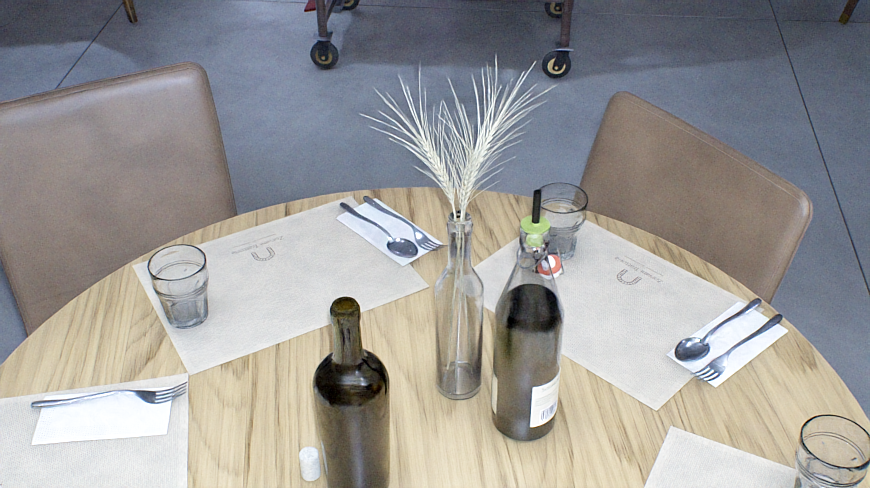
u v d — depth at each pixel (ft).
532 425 4.250
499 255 5.292
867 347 8.288
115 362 4.707
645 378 4.604
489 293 5.061
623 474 4.187
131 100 6.187
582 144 10.646
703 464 4.224
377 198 5.693
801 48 12.229
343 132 10.857
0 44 12.425
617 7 13.133
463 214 4.025
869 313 8.602
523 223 3.787
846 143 10.620
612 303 4.998
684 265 5.222
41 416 4.440
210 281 5.146
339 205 5.602
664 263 5.234
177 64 6.262
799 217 5.148
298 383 4.594
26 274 6.163
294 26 12.779
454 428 4.382
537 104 11.280
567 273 5.176
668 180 5.782
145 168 6.322
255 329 4.870
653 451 4.279
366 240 5.397
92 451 4.299
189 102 6.293
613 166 6.035
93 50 12.304
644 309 4.963
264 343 4.795
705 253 5.630
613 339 4.801
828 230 9.485
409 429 4.379
